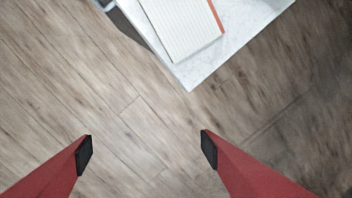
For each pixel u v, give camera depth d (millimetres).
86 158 140
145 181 1499
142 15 393
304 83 1650
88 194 1415
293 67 1584
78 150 129
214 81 1446
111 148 1377
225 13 432
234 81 1483
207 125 1514
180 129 1468
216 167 132
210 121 1512
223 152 120
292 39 1523
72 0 1114
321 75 1679
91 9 1151
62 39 1150
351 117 1911
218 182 1666
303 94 1674
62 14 1118
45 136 1251
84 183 1388
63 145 1293
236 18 440
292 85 1623
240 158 110
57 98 1220
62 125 1263
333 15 1571
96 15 1165
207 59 446
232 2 430
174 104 1413
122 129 1365
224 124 1548
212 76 1433
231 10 433
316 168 1945
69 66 1194
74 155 125
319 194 2068
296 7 1469
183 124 1465
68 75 1204
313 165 1921
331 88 1744
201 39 422
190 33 413
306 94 1682
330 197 2143
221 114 1521
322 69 1667
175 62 420
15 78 1131
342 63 1713
